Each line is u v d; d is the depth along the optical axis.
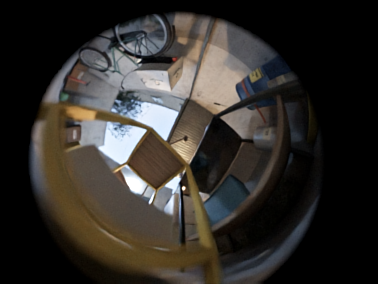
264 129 0.145
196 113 1.636
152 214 0.136
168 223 0.143
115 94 1.265
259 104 0.178
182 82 0.868
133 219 0.092
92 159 0.085
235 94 0.547
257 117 0.354
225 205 0.245
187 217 0.550
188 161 2.171
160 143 0.608
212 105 1.277
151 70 0.280
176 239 0.309
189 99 1.391
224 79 0.397
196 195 0.260
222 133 0.589
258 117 0.338
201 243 0.088
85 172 0.057
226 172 0.756
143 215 0.116
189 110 1.580
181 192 0.636
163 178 0.732
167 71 0.302
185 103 1.488
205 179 0.773
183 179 0.778
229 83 0.415
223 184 0.320
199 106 1.539
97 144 1.715
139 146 0.620
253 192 0.103
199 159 0.692
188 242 0.297
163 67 0.267
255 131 0.210
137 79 0.829
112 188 0.101
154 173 0.715
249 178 0.407
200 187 0.815
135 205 0.121
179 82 0.890
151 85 0.577
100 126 1.516
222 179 0.777
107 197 0.079
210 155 0.673
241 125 0.653
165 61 0.213
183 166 0.658
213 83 0.599
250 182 0.381
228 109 0.313
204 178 0.768
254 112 0.386
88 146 0.081
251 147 0.462
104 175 0.100
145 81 0.479
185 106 1.491
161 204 2.658
